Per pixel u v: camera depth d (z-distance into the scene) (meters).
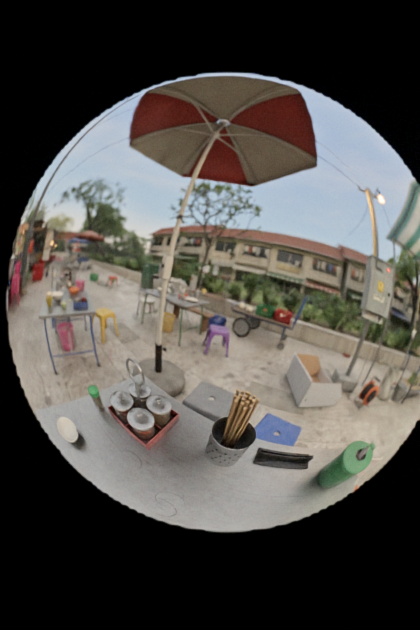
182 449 0.233
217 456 0.198
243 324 2.607
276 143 0.830
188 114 0.487
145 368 1.044
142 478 0.093
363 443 0.108
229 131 0.838
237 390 0.236
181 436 0.277
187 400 0.664
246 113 0.488
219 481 0.152
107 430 0.176
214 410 0.640
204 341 2.070
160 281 4.069
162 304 0.979
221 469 0.192
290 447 0.265
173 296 2.081
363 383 1.270
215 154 1.218
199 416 0.373
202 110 0.460
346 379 1.242
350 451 0.109
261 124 0.607
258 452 0.253
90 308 0.822
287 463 0.201
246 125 0.688
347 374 1.325
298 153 0.830
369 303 1.081
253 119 0.560
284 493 0.092
